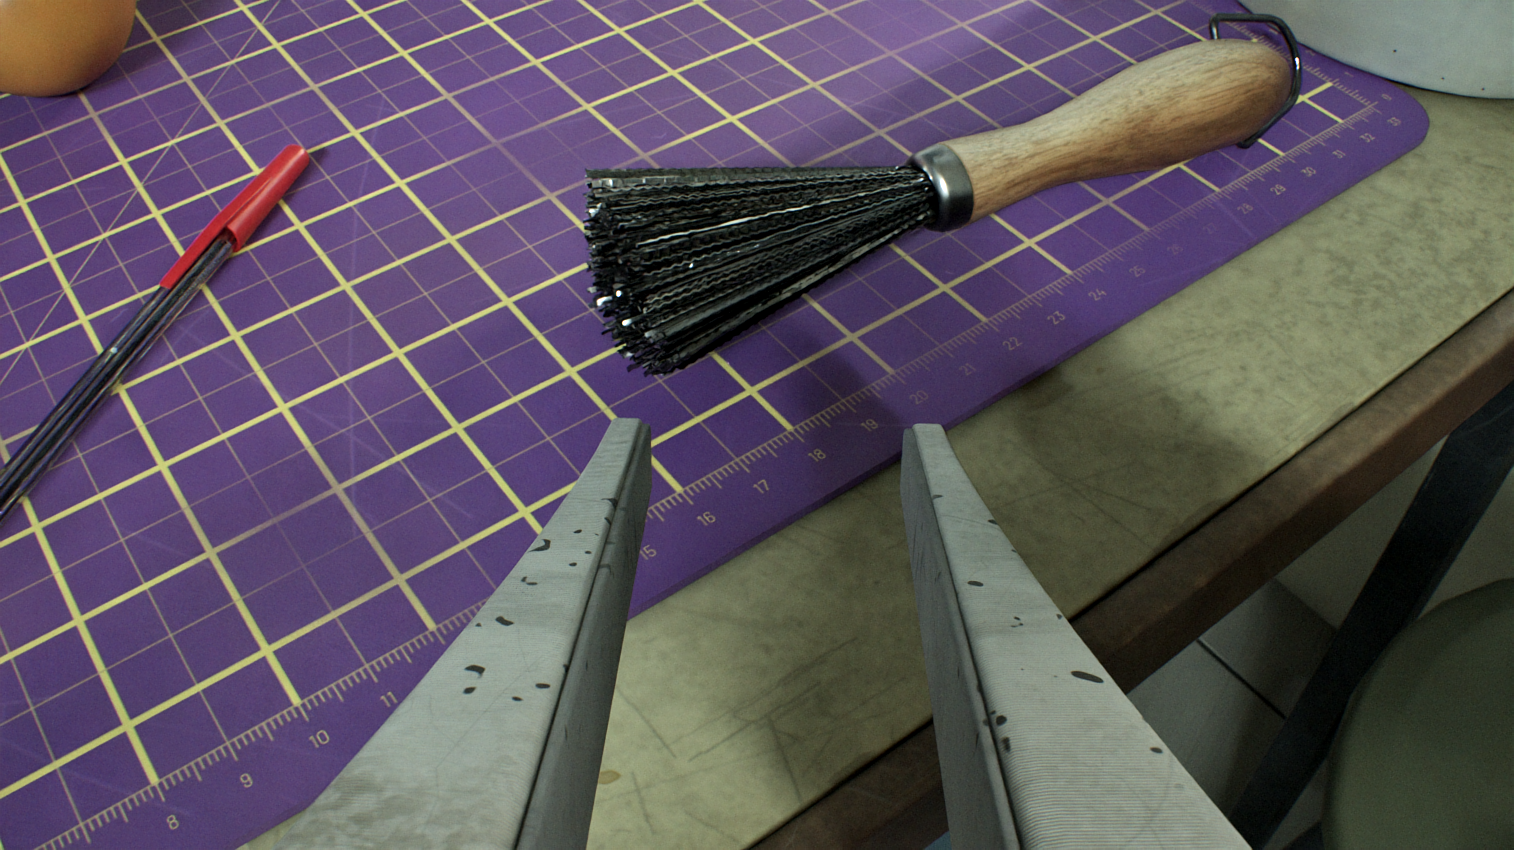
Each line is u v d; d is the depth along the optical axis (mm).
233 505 242
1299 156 324
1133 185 313
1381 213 314
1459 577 989
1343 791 522
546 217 300
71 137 319
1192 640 259
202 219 298
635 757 213
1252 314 288
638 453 157
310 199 303
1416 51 337
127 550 234
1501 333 286
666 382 266
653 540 239
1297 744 836
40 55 305
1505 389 597
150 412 257
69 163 312
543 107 329
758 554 242
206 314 276
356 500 244
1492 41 329
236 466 248
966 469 256
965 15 363
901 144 321
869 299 284
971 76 343
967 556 130
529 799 93
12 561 231
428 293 282
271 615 226
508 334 274
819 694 222
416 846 85
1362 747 533
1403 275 299
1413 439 279
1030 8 367
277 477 247
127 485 244
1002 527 247
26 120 324
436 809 89
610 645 129
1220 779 1029
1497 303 294
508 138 320
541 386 264
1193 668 1099
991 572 127
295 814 203
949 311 282
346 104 329
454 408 260
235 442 252
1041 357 273
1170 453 260
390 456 251
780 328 277
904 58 347
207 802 202
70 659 218
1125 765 96
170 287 270
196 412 257
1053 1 370
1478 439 621
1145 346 281
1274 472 259
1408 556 691
